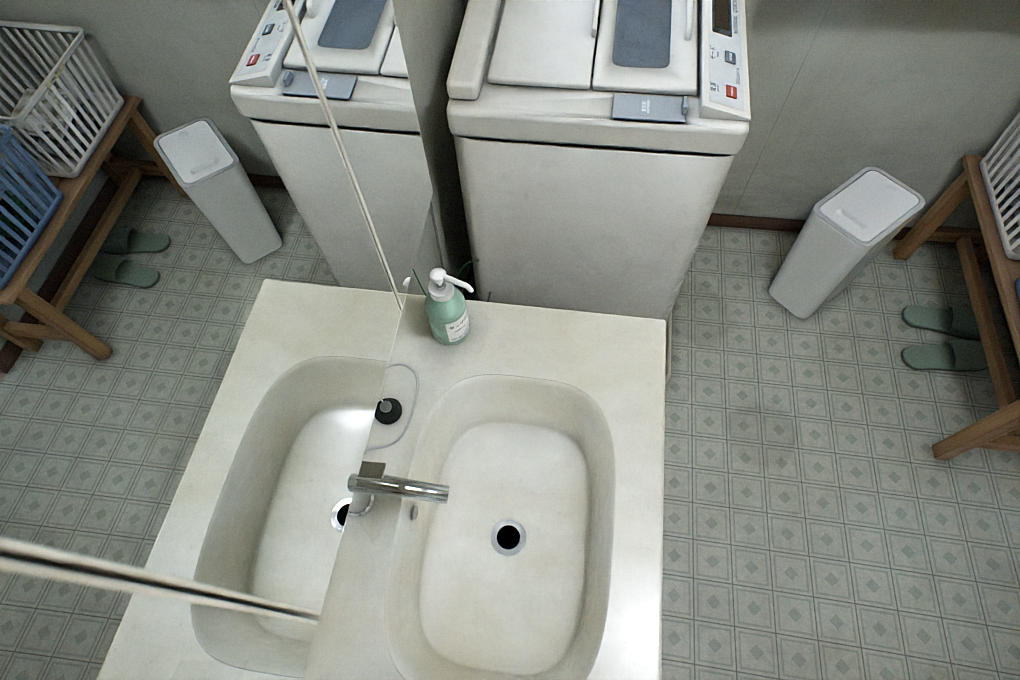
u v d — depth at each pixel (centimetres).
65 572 26.8
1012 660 147.8
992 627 151.1
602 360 103.0
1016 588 155.1
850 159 181.2
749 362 187.6
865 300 196.7
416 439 97.4
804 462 172.0
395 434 98.0
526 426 110.6
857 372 184.7
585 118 107.8
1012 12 140.3
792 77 160.5
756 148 182.1
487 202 130.3
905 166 180.9
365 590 86.8
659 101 107.8
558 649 93.4
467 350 105.0
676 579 158.4
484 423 111.0
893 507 165.3
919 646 149.6
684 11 117.4
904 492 167.1
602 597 86.9
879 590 155.7
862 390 181.8
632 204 124.5
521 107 109.2
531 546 102.0
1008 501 165.2
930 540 161.0
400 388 101.9
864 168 171.0
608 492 94.4
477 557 101.5
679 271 142.8
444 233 160.5
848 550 160.5
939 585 155.9
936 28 145.2
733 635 151.8
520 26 117.4
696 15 116.9
